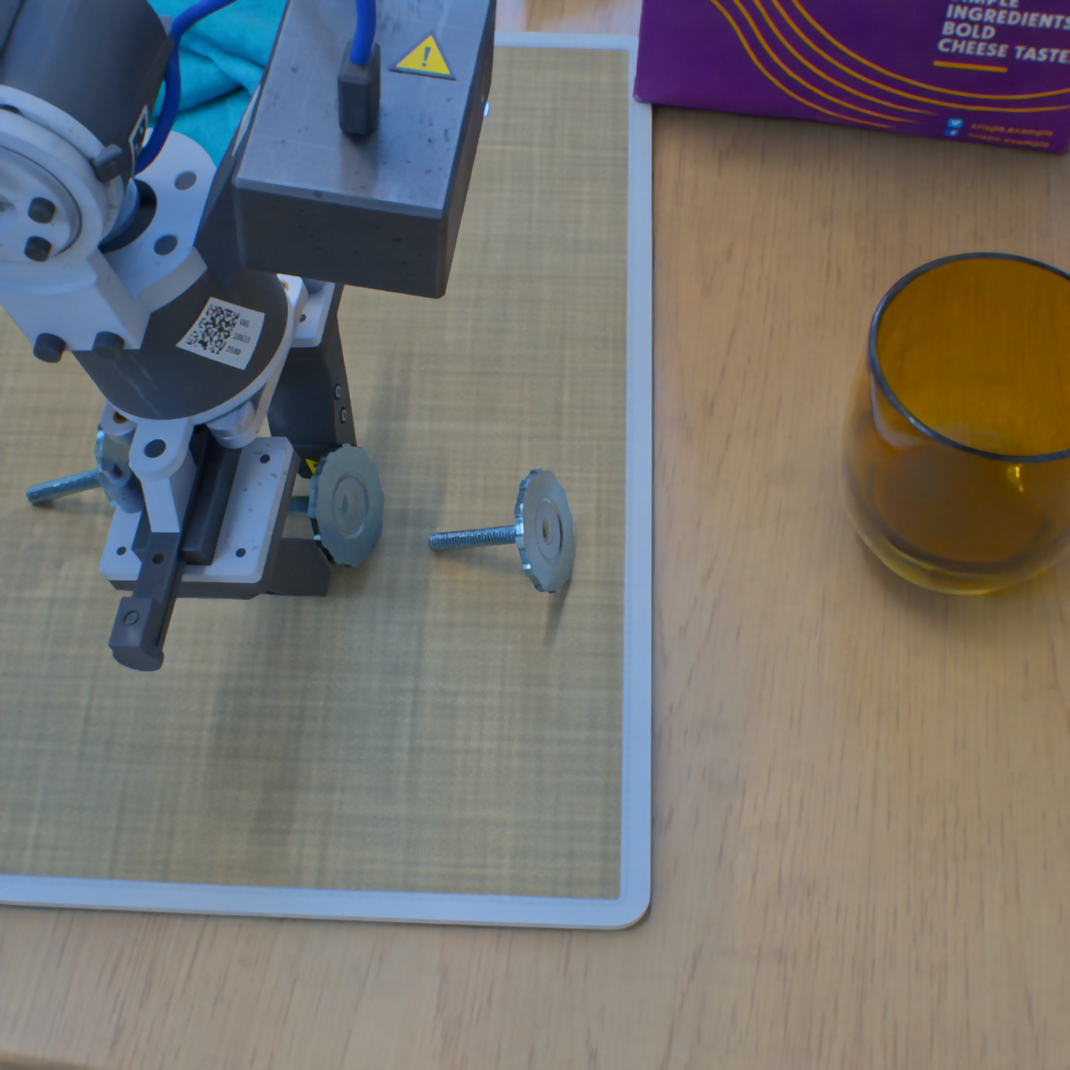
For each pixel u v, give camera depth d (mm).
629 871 545
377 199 403
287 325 510
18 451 627
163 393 493
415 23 427
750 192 695
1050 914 541
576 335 653
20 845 549
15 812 555
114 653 490
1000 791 563
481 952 536
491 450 627
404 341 652
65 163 407
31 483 620
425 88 418
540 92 718
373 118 409
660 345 656
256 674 581
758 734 574
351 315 658
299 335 542
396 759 565
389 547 606
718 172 701
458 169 410
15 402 638
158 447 500
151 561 502
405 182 406
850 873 549
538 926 539
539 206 686
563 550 596
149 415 503
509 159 699
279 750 567
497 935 539
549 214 684
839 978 531
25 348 651
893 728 575
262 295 495
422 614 592
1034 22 649
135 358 480
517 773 562
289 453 525
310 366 579
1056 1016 525
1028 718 576
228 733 570
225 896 541
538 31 743
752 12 664
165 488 500
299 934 539
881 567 606
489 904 540
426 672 581
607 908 539
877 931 539
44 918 541
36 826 553
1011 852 552
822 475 626
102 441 586
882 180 699
